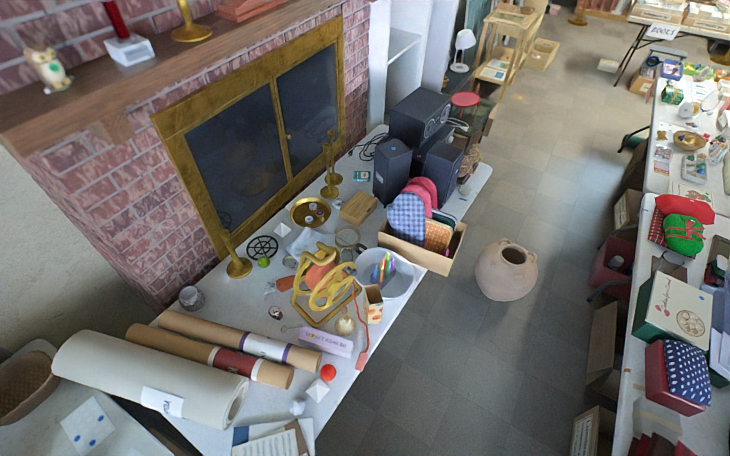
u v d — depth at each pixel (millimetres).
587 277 2418
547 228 2703
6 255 1145
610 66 4480
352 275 1288
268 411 1164
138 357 1151
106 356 1147
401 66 2632
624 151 3364
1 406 1151
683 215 1681
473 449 1741
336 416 1824
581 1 5680
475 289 2337
